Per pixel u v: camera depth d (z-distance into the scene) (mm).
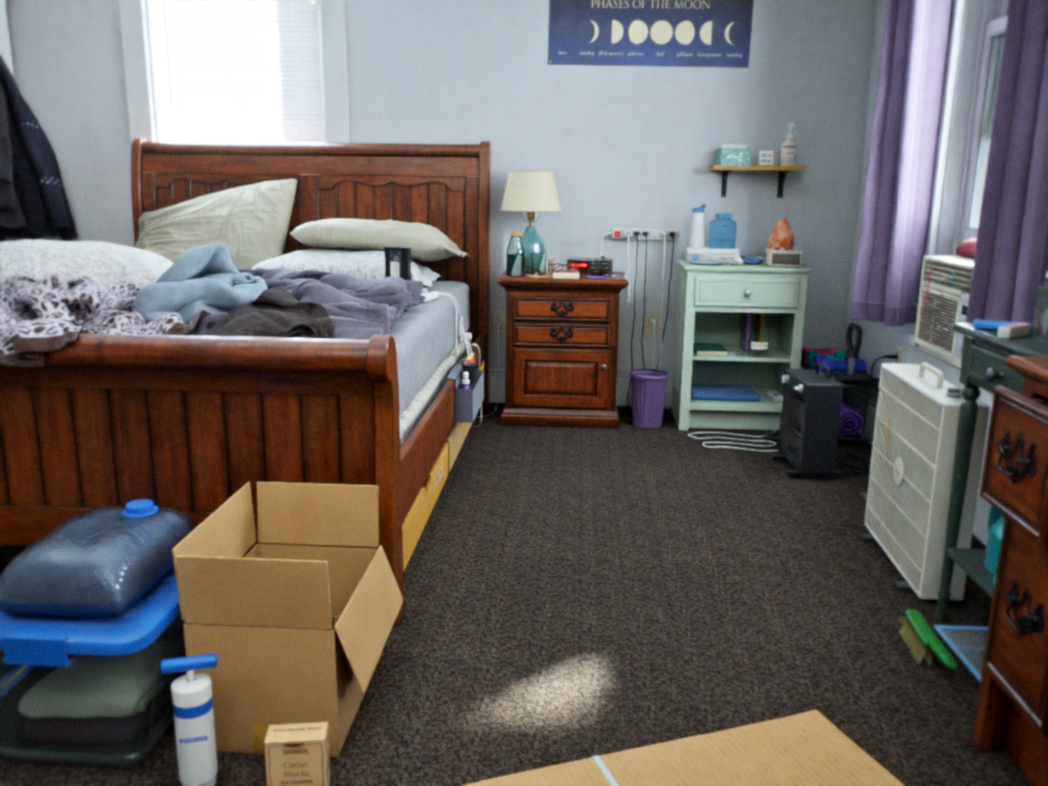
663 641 2075
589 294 3788
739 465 3402
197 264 2420
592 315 3797
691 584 2376
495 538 2670
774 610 2235
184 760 1521
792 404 3442
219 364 1966
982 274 2301
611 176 4076
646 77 3967
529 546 2613
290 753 1498
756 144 4003
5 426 2122
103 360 1980
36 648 1496
